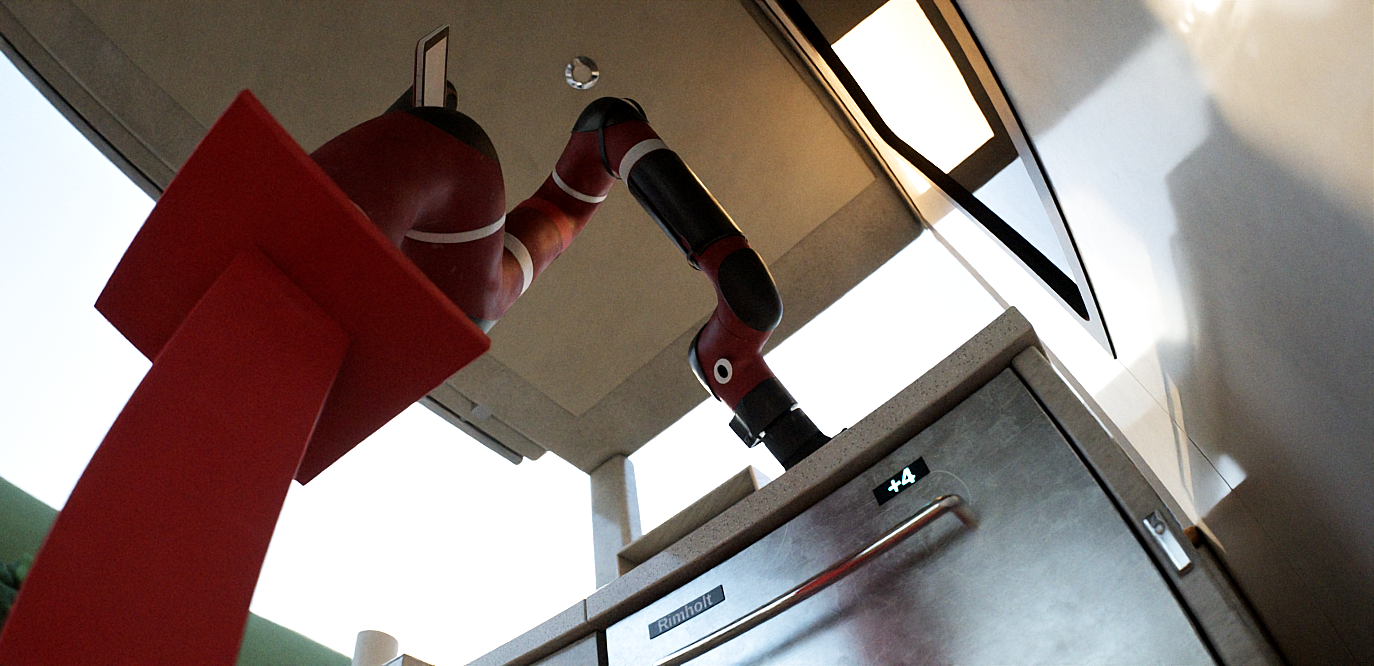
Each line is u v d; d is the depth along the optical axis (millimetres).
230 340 300
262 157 327
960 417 588
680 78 1581
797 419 880
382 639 1304
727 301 847
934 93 1521
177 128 1379
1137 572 382
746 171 1754
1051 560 440
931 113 1552
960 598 476
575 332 1963
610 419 2197
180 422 244
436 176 584
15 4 995
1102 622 379
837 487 649
